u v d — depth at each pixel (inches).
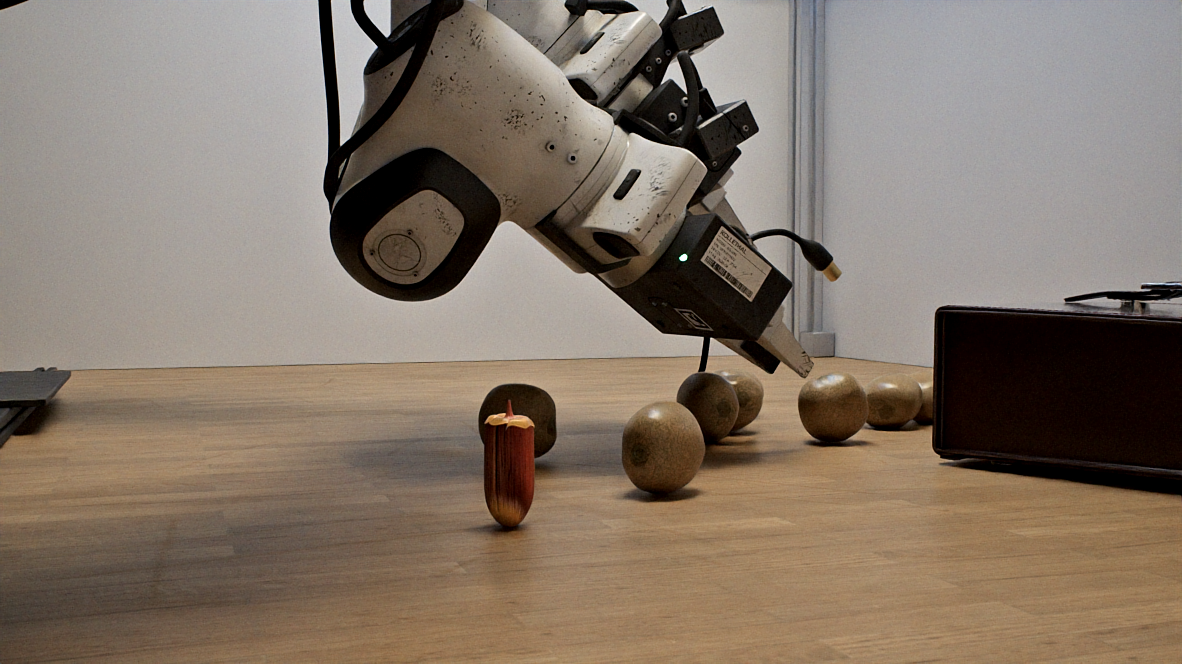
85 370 61.40
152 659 14.57
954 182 61.14
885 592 17.70
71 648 15.01
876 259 67.86
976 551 20.38
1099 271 51.86
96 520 23.02
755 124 31.67
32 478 27.90
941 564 19.44
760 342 31.81
